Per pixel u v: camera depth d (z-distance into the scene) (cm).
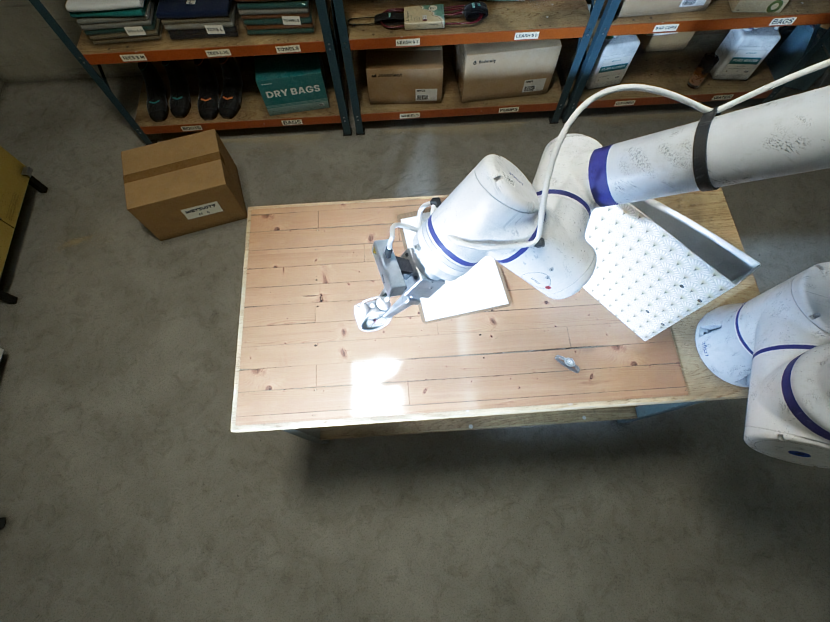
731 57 209.4
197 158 191.7
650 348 103.7
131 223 210.9
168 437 175.8
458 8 182.2
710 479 168.4
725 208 117.3
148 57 180.9
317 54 203.3
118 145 227.5
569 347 104.0
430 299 108.1
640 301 96.0
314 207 118.3
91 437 176.1
